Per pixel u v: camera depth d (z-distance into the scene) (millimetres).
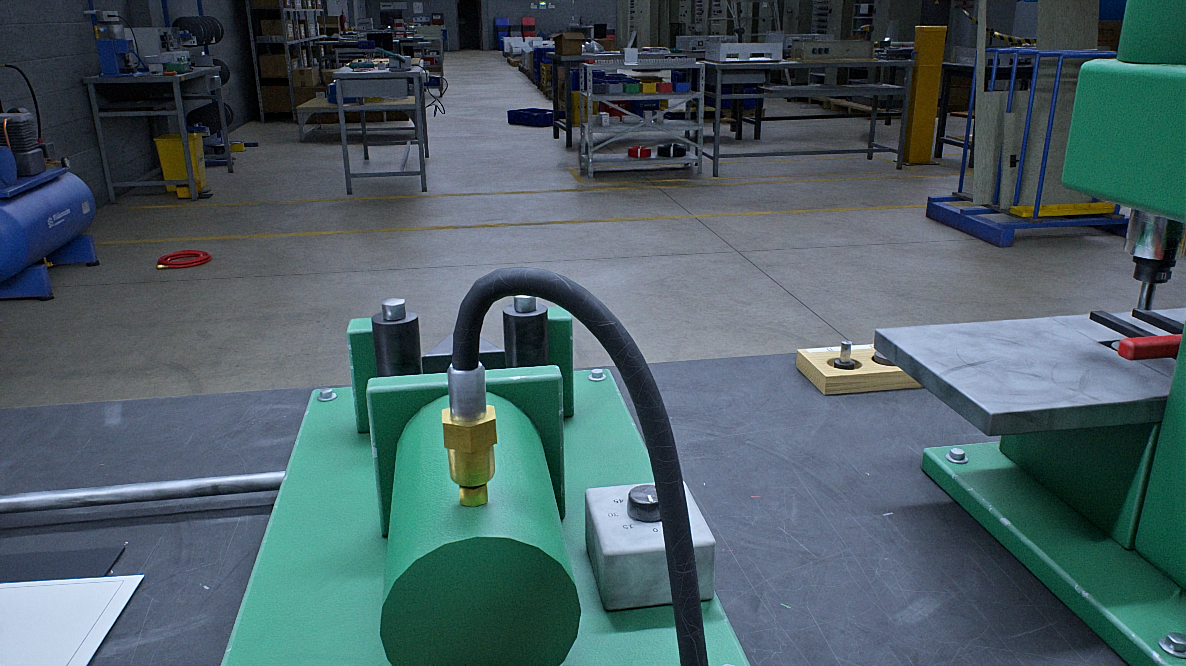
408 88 6729
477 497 522
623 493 680
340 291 4227
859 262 4632
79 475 909
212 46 9404
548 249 4939
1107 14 13570
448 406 662
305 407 1062
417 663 516
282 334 3668
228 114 8316
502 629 517
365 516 746
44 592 719
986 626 676
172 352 3483
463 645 517
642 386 477
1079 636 664
